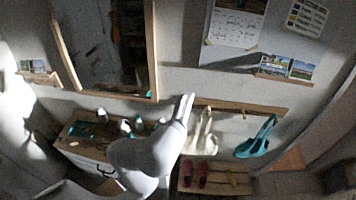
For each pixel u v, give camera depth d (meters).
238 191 1.139
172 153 0.269
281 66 0.611
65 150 0.832
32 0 0.506
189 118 0.994
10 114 0.822
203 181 1.187
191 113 0.956
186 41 0.634
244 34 0.561
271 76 0.622
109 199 0.276
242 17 0.515
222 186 1.176
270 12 0.480
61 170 1.451
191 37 0.618
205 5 0.518
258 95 0.785
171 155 0.263
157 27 0.604
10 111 0.822
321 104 0.753
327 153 1.360
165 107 0.948
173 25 0.591
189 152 1.148
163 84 0.820
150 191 0.289
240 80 0.735
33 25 0.613
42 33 0.651
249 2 0.470
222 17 0.529
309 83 0.606
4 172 0.697
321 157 1.448
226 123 0.984
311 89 0.695
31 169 1.006
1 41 0.645
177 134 0.322
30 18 0.580
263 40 0.564
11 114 0.833
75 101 1.042
